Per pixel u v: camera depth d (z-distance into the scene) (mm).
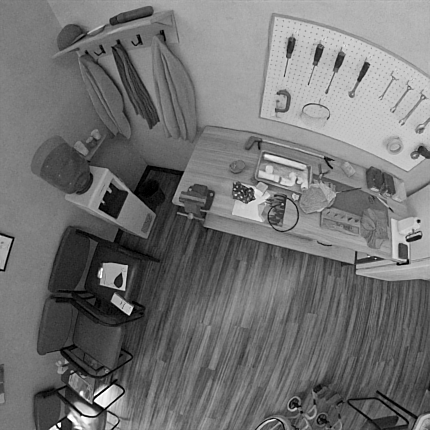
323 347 1393
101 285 1274
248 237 1580
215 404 1258
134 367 1414
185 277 1731
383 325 1368
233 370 1393
